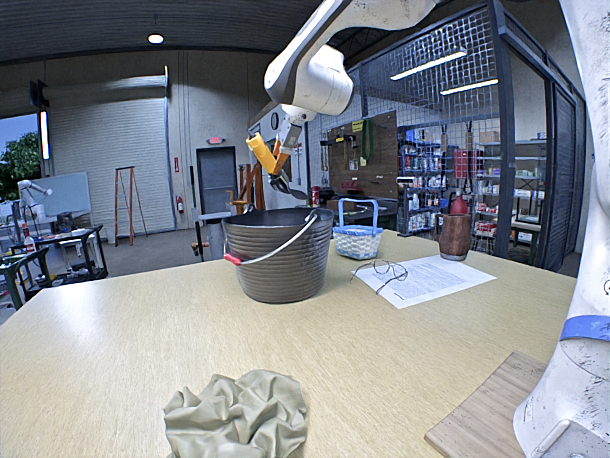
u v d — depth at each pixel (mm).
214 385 349
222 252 1783
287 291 677
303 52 371
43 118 4392
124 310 648
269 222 920
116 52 4922
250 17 4895
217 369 440
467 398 313
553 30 2631
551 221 1941
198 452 237
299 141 4078
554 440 172
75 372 380
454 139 5015
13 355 385
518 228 2296
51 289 763
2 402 264
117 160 5556
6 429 222
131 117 5491
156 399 352
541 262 2155
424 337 502
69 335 498
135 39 4815
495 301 599
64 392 325
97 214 5546
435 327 531
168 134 6061
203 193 6909
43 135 4480
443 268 866
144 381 390
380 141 2301
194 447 240
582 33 137
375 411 334
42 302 654
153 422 305
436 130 5174
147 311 651
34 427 242
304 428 301
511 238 3815
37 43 3635
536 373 321
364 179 2616
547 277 682
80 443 242
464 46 4175
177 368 435
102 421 288
